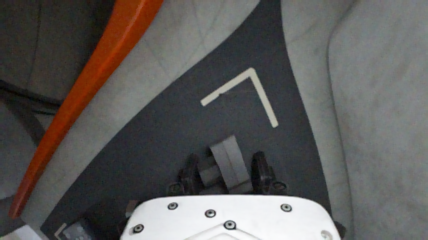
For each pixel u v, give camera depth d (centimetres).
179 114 12.6
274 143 12.7
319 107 10.6
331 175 13.2
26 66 69.0
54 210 20.9
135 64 10.8
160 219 7.1
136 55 10.5
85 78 10.7
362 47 7.1
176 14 9.0
